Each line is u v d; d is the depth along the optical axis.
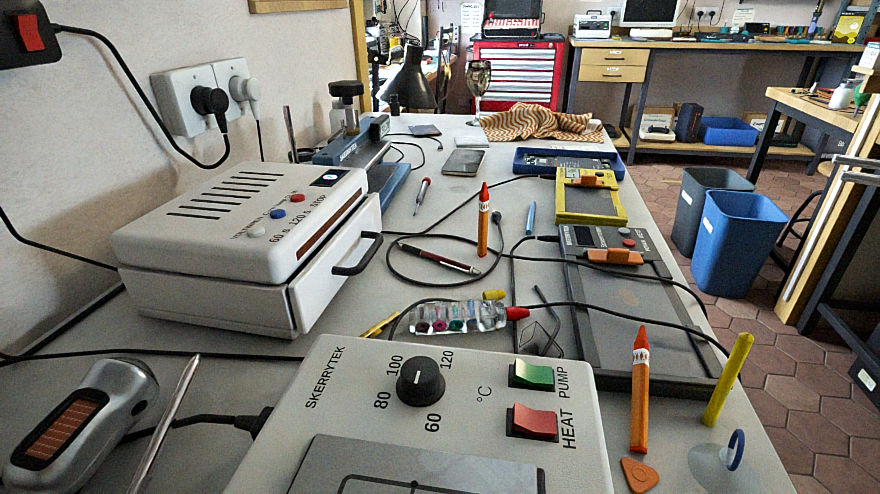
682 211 2.200
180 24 0.586
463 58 3.772
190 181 0.630
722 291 1.891
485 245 0.540
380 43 3.198
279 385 0.368
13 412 0.344
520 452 0.233
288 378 0.375
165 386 0.368
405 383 0.260
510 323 0.435
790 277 1.722
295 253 0.391
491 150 0.927
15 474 0.256
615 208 0.617
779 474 0.293
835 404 1.392
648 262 0.493
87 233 0.481
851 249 1.472
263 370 0.383
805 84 3.402
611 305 0.426
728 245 1.772
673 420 0.333
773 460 0.302
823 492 1.143
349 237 0.476
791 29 3.134
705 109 3.626
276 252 0.366
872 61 1.272
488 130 1.058
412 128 1.063
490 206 0.679
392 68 2.938
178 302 0.414
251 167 0.543
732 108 3.585
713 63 3.450
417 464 0.215
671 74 3.543
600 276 0.470
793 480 1.174
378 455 0.220
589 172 0.734
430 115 1.209
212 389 0.365
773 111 1.976
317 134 1.012
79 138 0.463
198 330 0.430
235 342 0.415
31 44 0.371
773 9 3.201
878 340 1.383
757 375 1.507
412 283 0.498
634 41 2.958
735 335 1.688
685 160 3.493
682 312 0.416
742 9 3.235
